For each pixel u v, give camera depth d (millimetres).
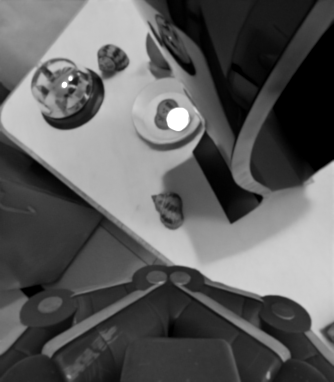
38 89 270
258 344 64
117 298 80
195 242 246
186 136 255
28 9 526
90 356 60
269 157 251
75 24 338
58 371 57
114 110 296
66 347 60
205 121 68
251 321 76
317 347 66
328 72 132
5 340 65
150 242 254
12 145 951
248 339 65
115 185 275
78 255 1050
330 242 224
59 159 295
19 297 916
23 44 546
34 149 305
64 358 58
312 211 233
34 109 318
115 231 1044
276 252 231
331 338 195
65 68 269
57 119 292
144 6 70
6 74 571
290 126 173
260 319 76
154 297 79
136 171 274
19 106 324
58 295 80
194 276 92
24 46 549
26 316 71
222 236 243
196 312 74
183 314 75
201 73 51
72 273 1037
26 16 530
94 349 61
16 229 648
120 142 285
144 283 87
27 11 527
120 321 69
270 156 251
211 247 242
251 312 77
